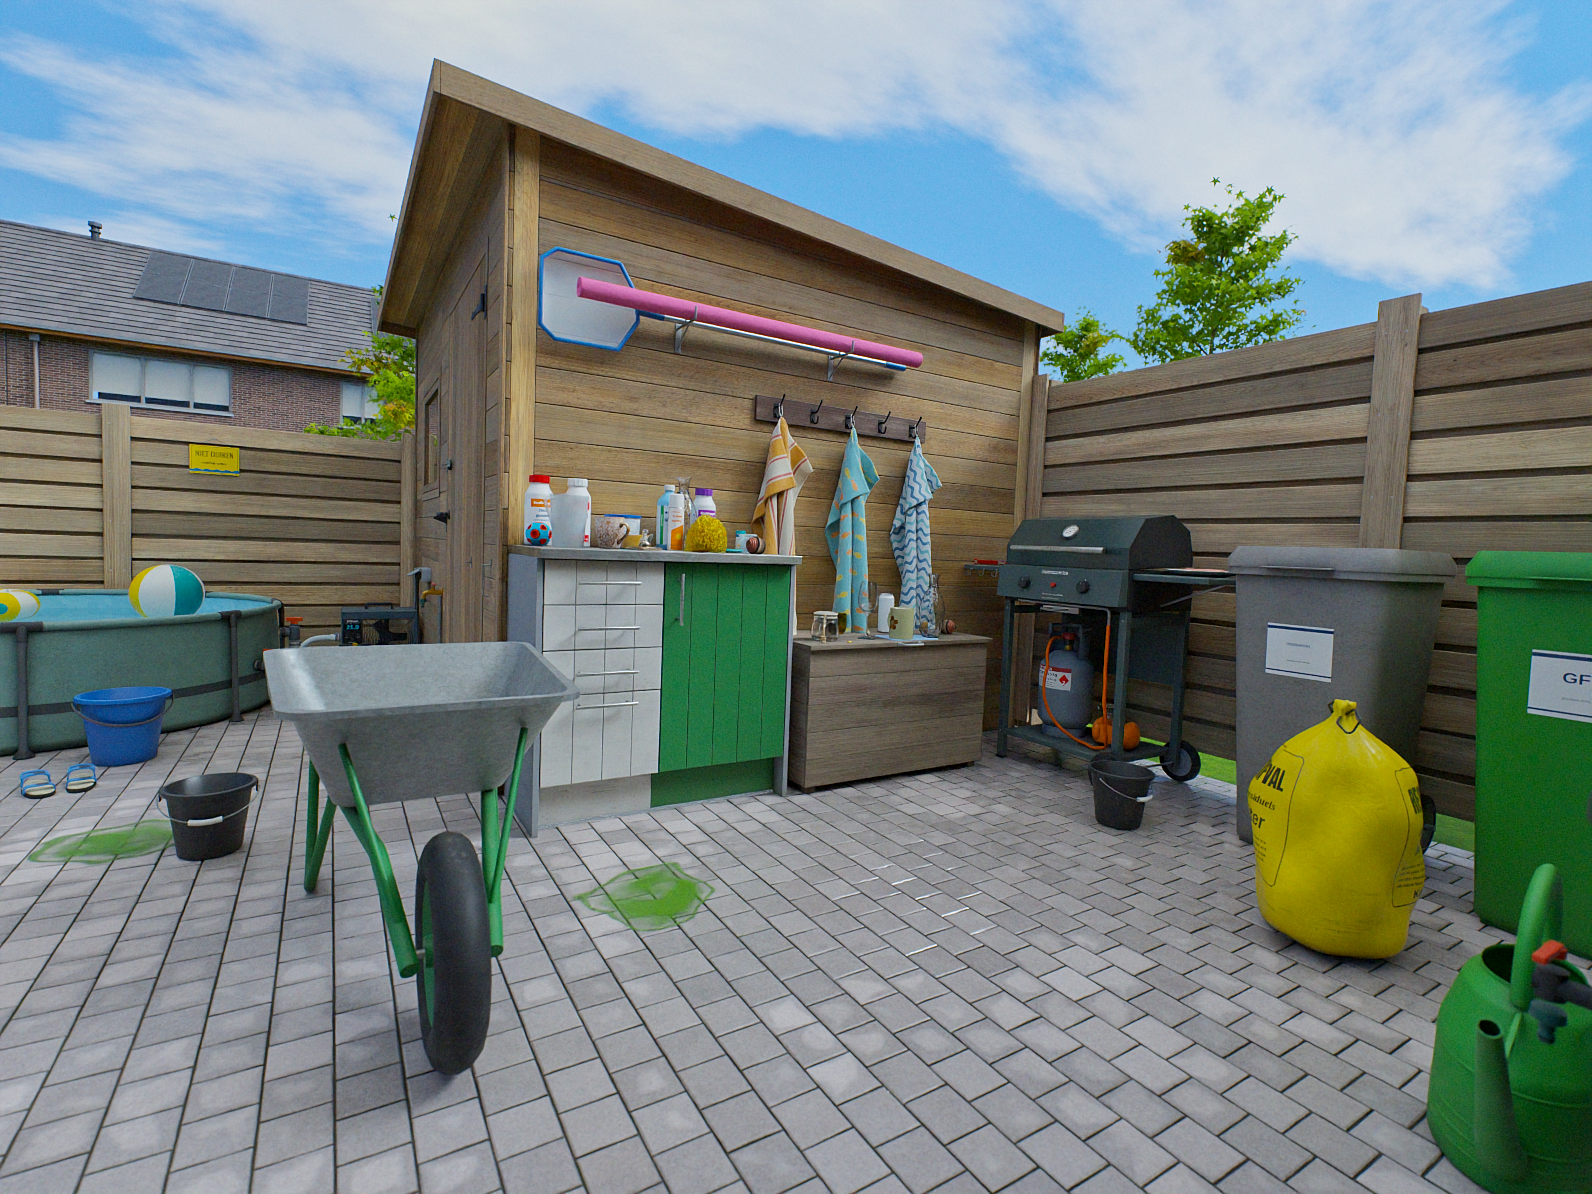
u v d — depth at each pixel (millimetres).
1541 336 2271
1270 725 2394
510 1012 1443
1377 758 1744
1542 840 1861
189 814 2004
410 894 1895
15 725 2837
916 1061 1351
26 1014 1380
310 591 4906
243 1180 1050
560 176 2597
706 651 2540
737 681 2611
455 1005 1137
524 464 2602
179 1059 1281
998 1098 1268
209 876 1948
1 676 2808
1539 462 2274
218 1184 1042
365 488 5028
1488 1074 953
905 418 3447
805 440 3194
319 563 4939
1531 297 2289
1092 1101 1270
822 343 3041
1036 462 3871
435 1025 1155
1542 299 2269
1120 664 2886
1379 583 2133
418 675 2071
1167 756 3184
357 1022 1396
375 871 1386
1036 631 3915
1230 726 3071
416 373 5094
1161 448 3309
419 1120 1170
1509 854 1915
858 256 3269
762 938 1753
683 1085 1274
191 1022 1377
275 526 4783
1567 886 1827
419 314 4852
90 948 1600
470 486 3139
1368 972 1721
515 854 2163
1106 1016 1508
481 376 2919
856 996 1540
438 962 1150
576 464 2695
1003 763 3310
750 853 2232
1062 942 1790
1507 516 2351
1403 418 2547
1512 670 1894
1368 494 2632
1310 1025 1505
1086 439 3639
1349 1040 1462
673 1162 1110
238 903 1815
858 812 2624
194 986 1484
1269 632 2383
